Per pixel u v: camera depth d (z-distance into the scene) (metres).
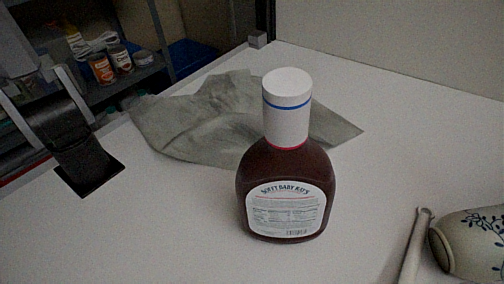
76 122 0.403
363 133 0.523
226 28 1.600
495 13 0.496
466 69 0.571
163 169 0.488
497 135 0.499
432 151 0.482
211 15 1.617
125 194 0.454
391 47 0.638
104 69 1.157
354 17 0.651
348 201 0.421
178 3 1.739
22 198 0.460
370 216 0.401
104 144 0.542
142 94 1.409
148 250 0.384
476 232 0.299
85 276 0.364
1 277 0.369
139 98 1.422
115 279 0.359
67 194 0.461
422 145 0.493
